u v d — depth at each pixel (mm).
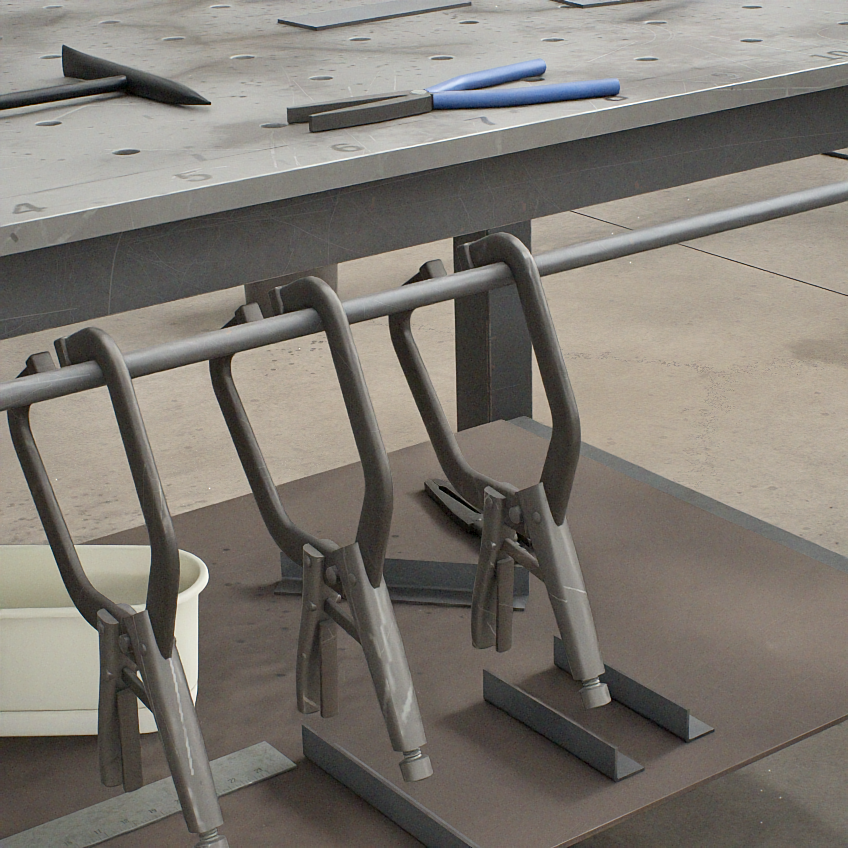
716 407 3132
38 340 3529
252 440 1158
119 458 2997
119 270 1094
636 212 4224
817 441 2988
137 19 1555
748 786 2090
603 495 2200
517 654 1857
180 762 1012
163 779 1661
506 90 1217
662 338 3451
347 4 1596
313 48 1419
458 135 1153
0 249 997
